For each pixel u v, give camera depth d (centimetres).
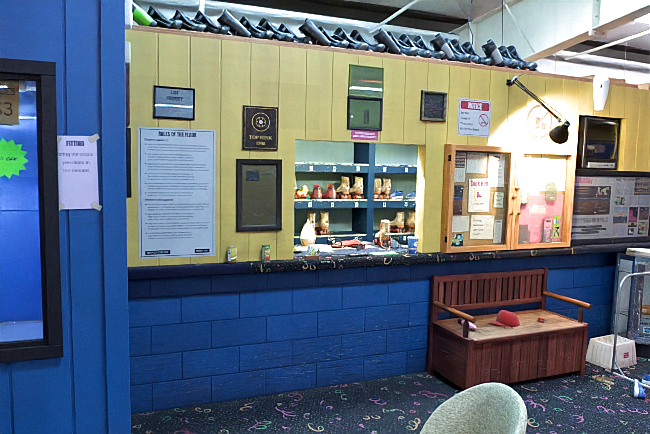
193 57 347.6
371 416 367.7
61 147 185.3
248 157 369.1
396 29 742.0
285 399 391.4
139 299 355.8
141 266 347.9
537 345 424.4
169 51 341.5
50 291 187.3
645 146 519.2
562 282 502.2
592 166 492.3
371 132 402.3
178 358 369.8
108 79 188.0
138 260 347.3
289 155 379.7
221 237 366.9
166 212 350.9
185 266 352.0
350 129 395.8
